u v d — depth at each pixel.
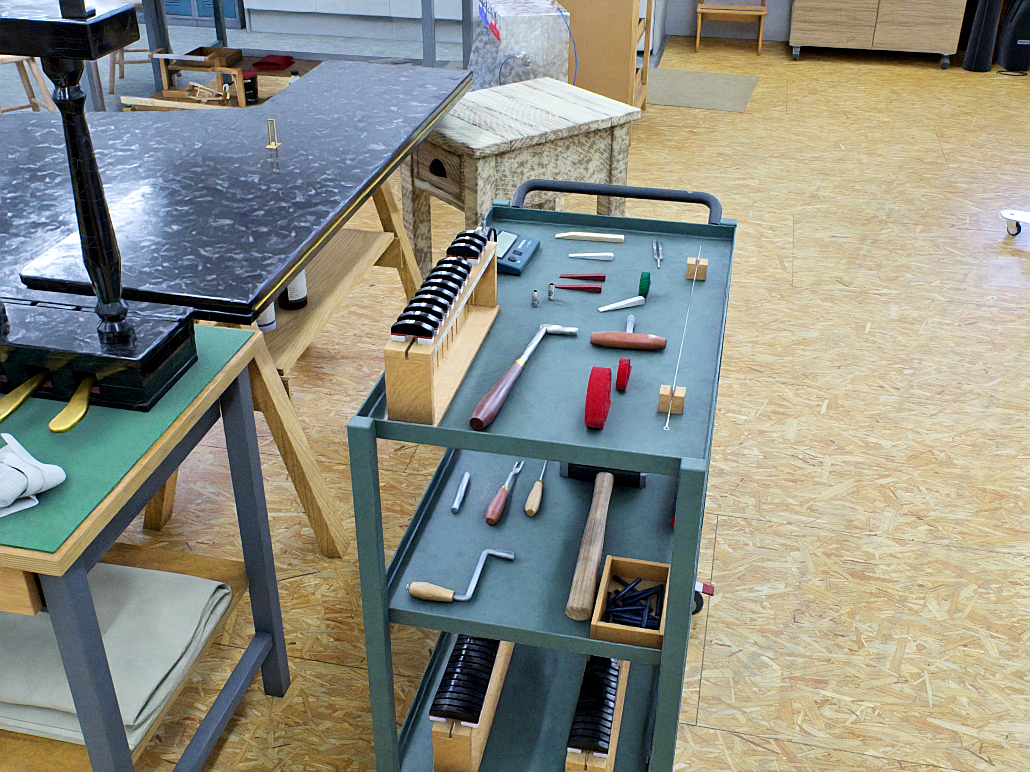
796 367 3.287
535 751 1.791
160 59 5.000
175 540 2.574
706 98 5.708
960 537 2.592
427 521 1.744
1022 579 2.464
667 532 1.722
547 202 3.697
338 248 2.948
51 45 1.331
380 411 1.442
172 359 1.639
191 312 1.670
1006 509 2.687
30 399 1.619
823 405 3.101
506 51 3.668
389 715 1.607
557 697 1.891
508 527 1.732
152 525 2.598
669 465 1.315
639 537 1.711
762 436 2.963
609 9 4.754
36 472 1.392
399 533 2.599
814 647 2.278
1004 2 6.172
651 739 1.813
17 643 1.797
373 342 3.414
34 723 1.697
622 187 2.018
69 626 1.411
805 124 5.340
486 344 1.601
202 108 4.721
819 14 6.199
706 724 2.100
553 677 1.932
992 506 2.697
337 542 2.507
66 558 1.328
